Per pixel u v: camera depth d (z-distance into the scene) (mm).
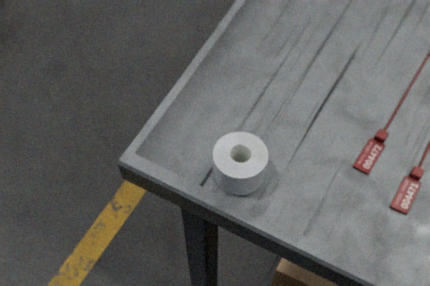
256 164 559
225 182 569
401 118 637
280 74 658
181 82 647
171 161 602
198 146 612
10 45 1811
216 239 881
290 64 664
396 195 592
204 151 609
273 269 1311
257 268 1527
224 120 627
